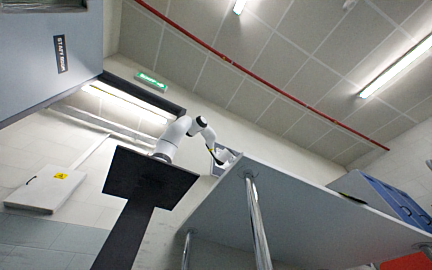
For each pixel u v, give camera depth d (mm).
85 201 2051
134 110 2689
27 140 2246
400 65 2198
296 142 3091
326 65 2268
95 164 2392
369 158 3129
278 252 1139
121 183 742
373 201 1908
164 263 911
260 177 678
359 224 859
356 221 844
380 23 2006
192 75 2380
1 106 1000
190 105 2219
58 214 1877
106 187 761
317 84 2421
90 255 1772
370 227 869
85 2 1274
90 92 2616
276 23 2000
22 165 2042
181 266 863
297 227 919
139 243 549
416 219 1875
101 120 2687
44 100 1246
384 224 844
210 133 1355
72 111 2605
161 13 1980
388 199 1916
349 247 1022
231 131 2266
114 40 2073
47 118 2563
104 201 2131
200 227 973
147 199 648
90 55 1511
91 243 1832
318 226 898
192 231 983
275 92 2501
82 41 1368
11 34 908
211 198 788
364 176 2109
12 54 947
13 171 1971
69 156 2321
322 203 769
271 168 641
